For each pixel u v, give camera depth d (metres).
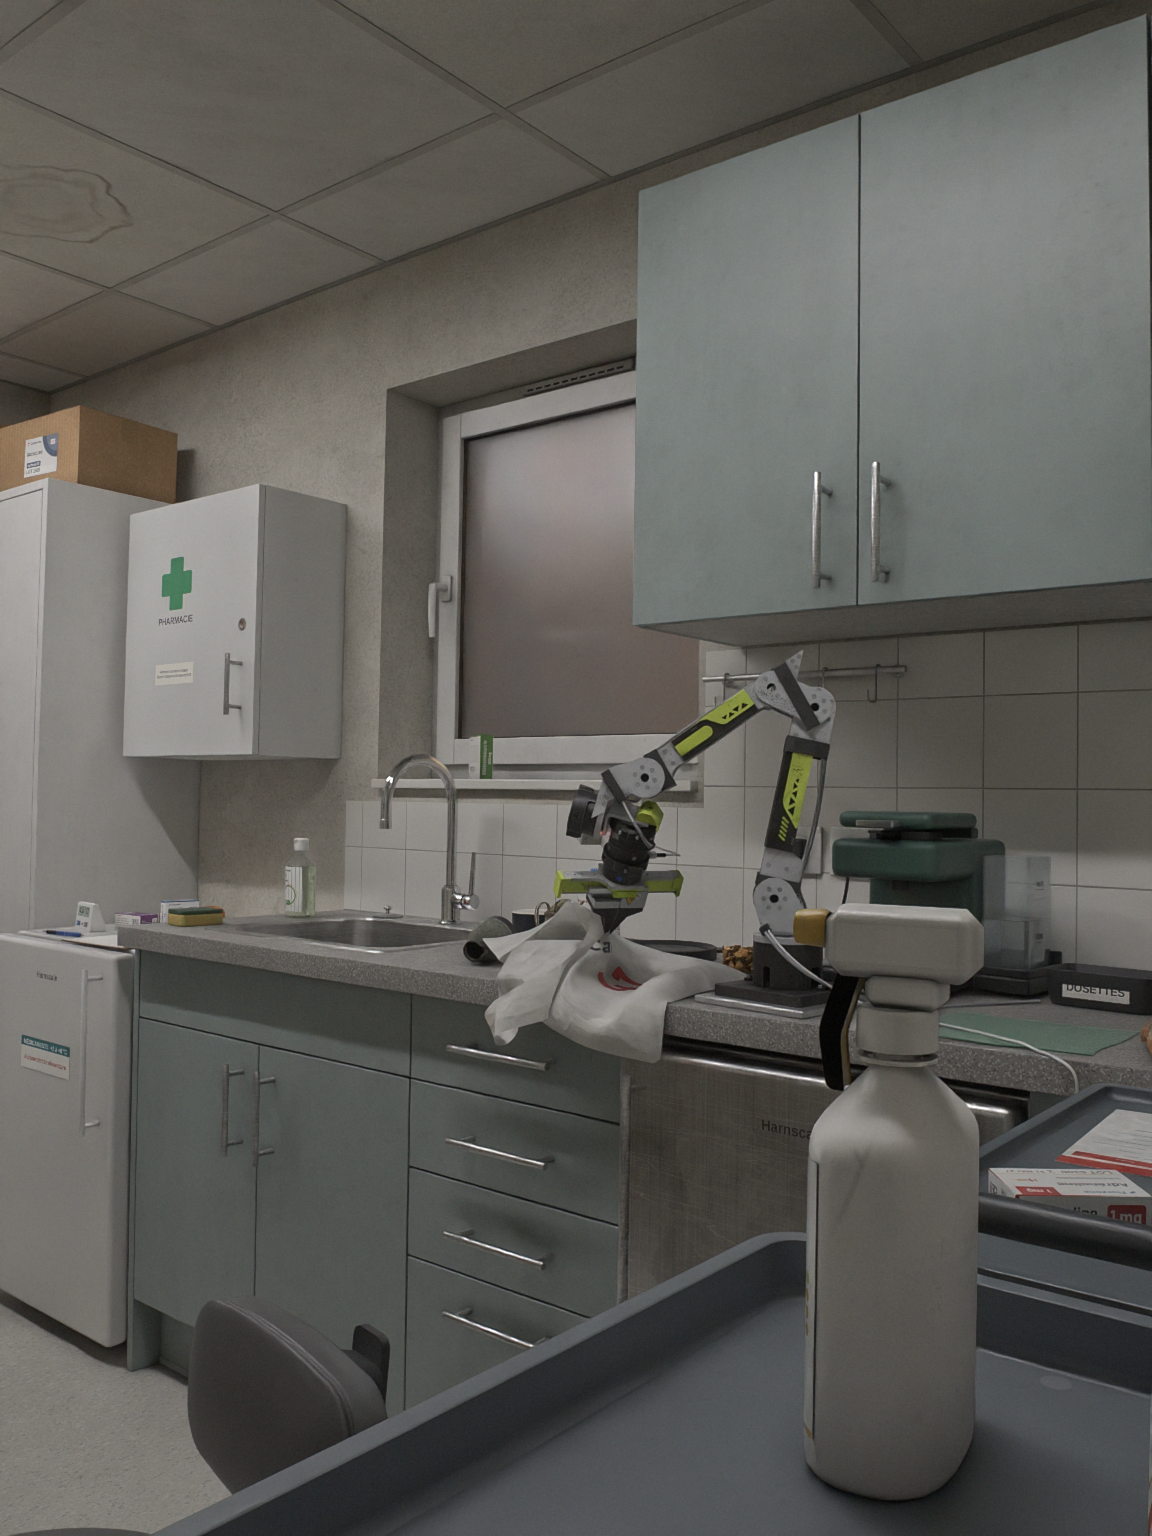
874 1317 0.475
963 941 0.503
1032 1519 0.463
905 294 1.783
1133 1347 0.571
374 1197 2.078
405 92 2.238
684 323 2.025
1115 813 1.888
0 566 3.184
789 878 1.674
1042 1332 0.597
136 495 3.285
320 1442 0.873
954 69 2.097
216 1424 0.986
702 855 2.354
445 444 3.050
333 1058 2.154
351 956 2.116
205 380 3.440
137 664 3.130
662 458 2.043
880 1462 0.472
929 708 2.081
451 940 2.597
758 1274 0.663
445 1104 1.982
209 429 3.419
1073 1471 0.498
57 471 3.193
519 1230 1.876
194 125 2.356
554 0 1.967
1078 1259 0.774
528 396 2.911
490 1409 0.501
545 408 2.850
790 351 1.899
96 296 3.180
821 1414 0.486
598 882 1.750
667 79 2.183
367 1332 1.019
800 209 1.896
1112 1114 1.140
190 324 3.373
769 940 1.648
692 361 2.012
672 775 1.751
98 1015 2.580
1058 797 1.943
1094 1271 0.754
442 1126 1.984
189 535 3.007
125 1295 2.561
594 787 2.503
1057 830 1.942
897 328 1.789
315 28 2.049
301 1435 0.889
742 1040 1.598
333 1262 2.137
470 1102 1.948
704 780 2.357
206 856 3.357
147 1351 2.543
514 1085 1.892
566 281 2.626
